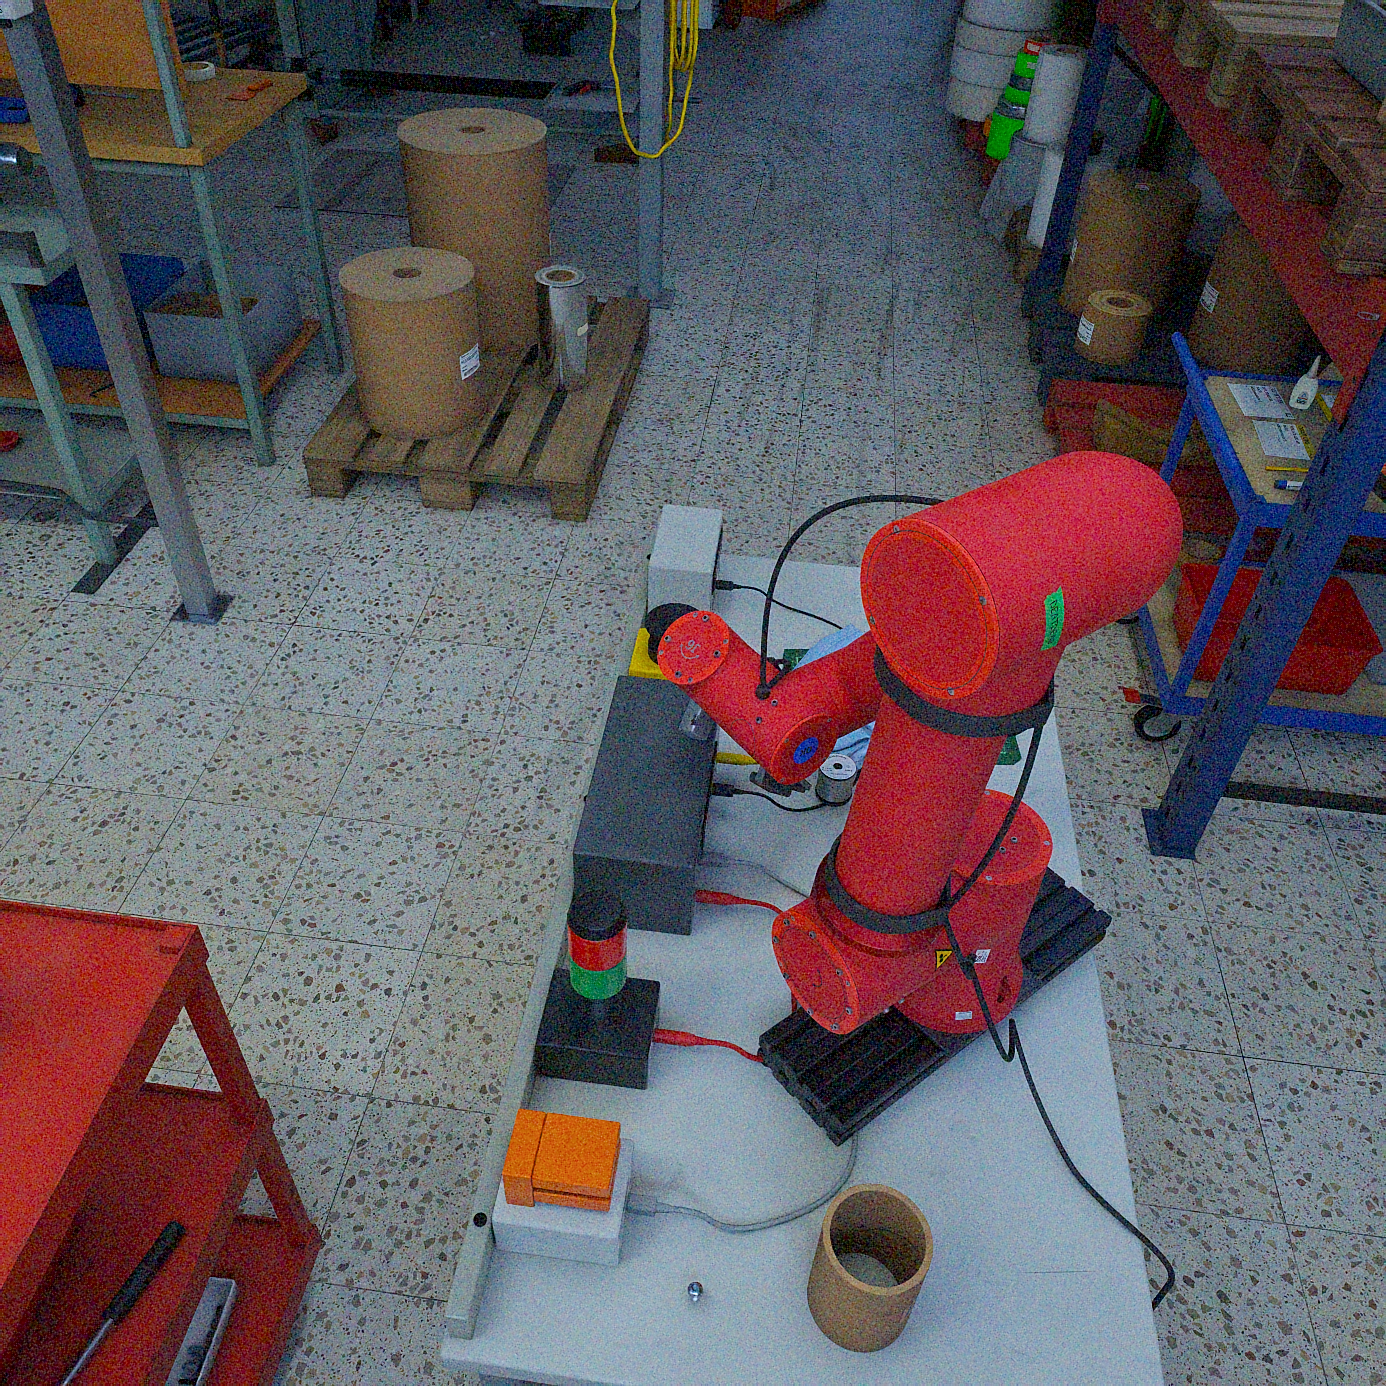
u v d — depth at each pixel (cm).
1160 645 268.3
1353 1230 185.7
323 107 571.7
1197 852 244.2
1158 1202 188.2
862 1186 96.3
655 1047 118.8
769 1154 110.7
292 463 348.2
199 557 284.3
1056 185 439.3
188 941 116.9
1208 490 324.9
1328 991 219.4
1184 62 272.1
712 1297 100.9
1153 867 240.8
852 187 544.2
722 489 344.5
